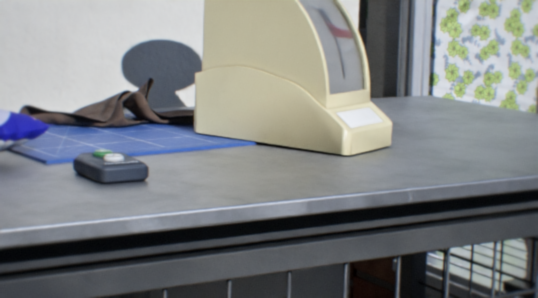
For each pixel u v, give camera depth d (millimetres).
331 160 876
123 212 668
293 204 719
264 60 934
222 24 956
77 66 1154
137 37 1185
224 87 959
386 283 1748
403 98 1349
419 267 1372
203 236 730
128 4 1174
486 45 1603
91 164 766
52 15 1132
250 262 755
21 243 625
